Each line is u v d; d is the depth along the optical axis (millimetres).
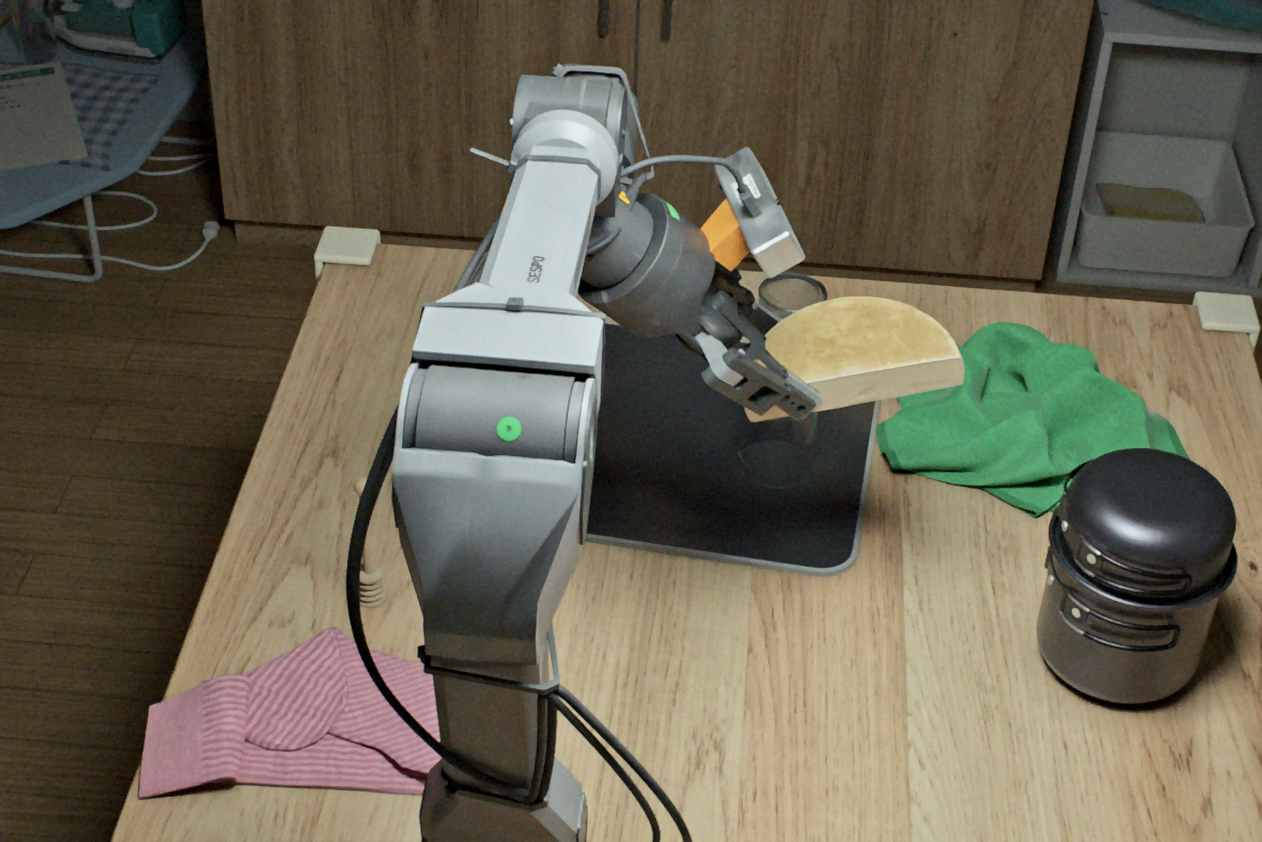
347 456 1513
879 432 1554
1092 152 3137
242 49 2733
